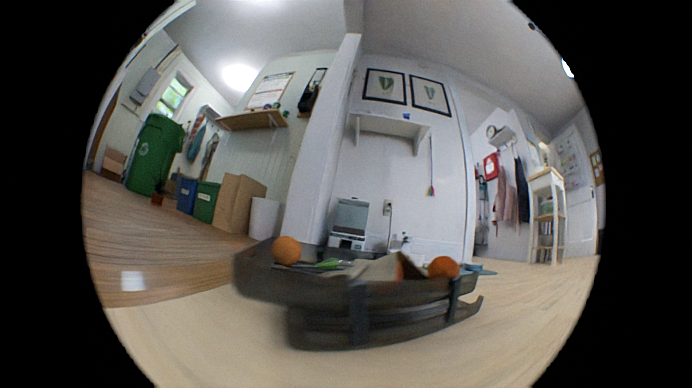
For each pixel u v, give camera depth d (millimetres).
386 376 95
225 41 1071
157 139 794
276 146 1253
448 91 1239
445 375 77
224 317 137
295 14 915
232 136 1347
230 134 1357
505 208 1430
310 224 731
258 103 1390
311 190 754
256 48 1381
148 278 94
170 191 1517
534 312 108
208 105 1954
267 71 1535
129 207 270
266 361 94
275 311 203
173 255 220
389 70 1341
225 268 291
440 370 88
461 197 1041
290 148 1234
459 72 1302
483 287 388
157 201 635
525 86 761
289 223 734
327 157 785
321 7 839
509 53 525
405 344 155
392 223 1060
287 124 1257
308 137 811
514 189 1316
